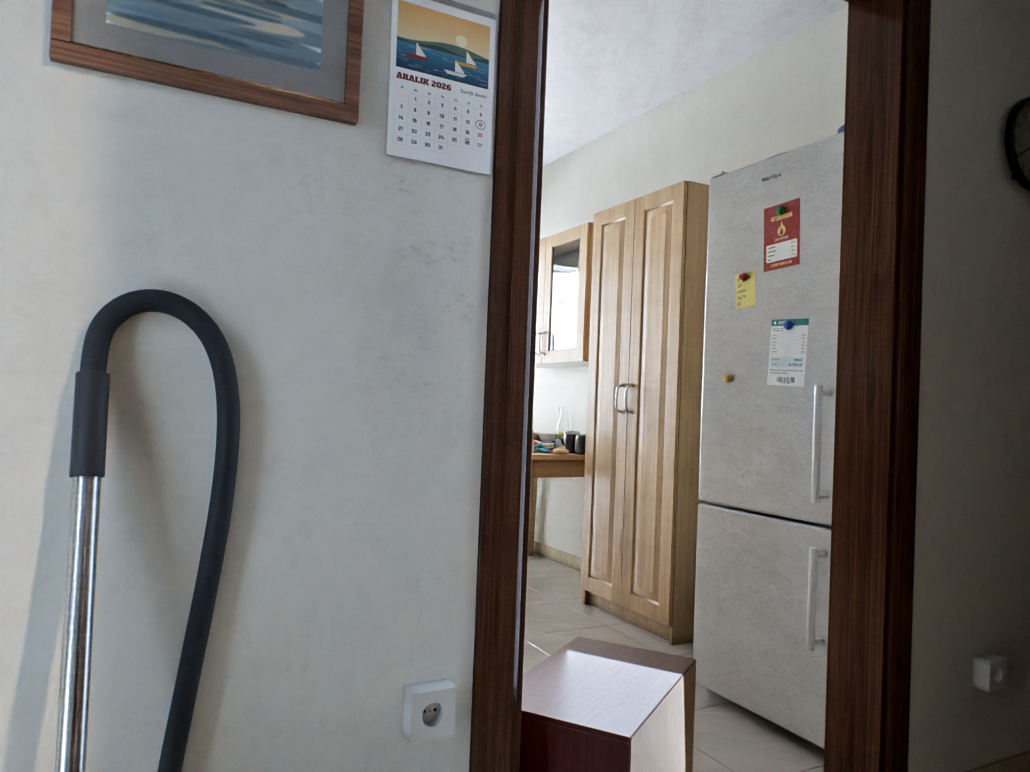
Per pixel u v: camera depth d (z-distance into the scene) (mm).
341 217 1189
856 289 1918
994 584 2024
